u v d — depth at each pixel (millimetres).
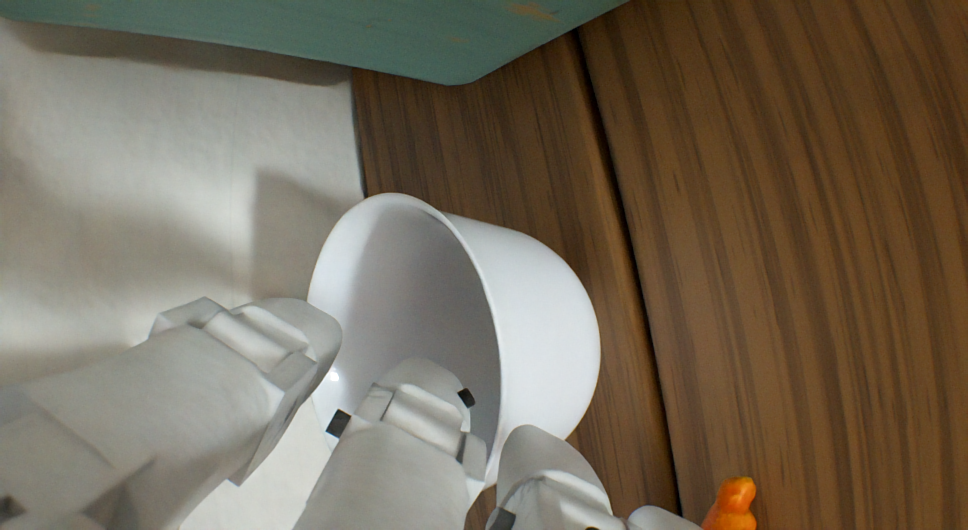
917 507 108
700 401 151
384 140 249
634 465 165
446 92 222
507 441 96
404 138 239
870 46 117
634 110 166
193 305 61
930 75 107
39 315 166
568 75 182
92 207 186
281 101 248
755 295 141
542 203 190
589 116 179
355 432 58
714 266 149
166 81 214
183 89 219
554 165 186
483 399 190
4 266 161
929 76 108
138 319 189
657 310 161
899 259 115
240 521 193
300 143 249
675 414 156
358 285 178
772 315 138
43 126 178
